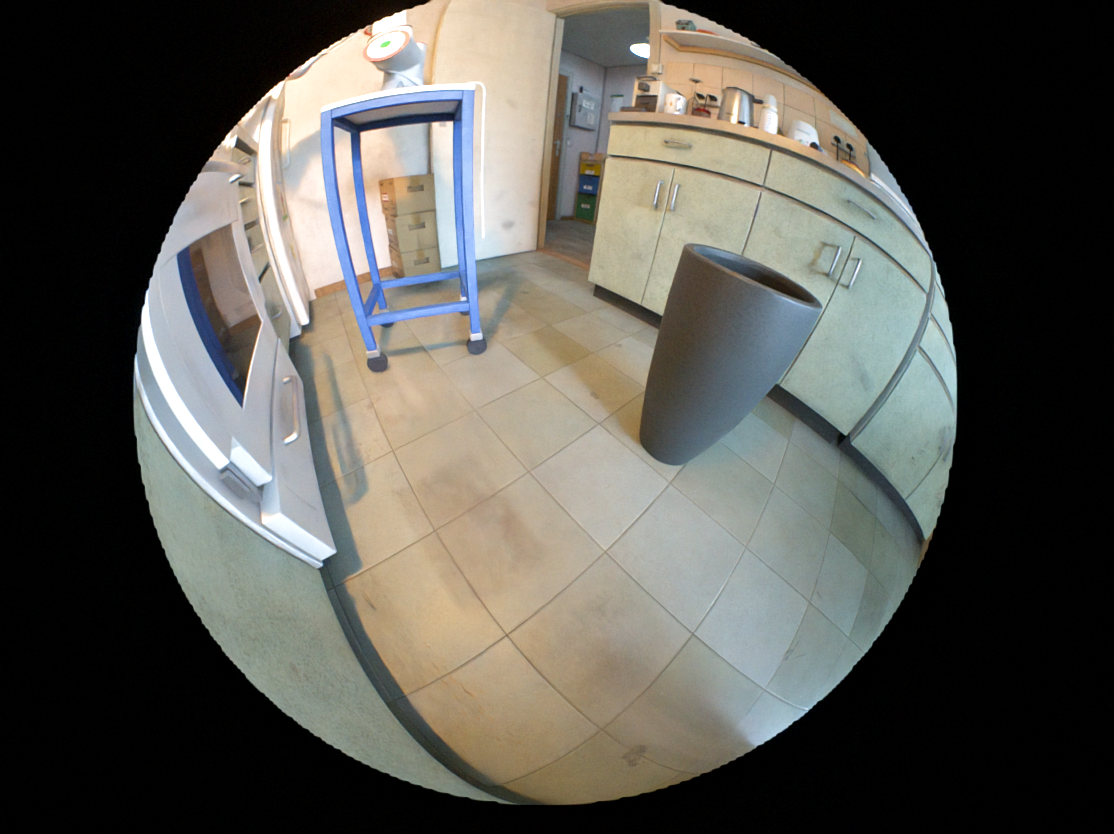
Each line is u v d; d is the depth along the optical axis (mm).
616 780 147
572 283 1557
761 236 666
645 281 1092
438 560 471
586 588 456
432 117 604
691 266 394
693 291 399
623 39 1274
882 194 239
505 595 437
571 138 2718
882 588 298
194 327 149
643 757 193
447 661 336
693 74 646
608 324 1208
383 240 1404
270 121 332
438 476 608
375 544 472
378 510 527
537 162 1573
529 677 331
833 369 636
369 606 380
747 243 714
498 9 538
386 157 1099
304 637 179
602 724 263
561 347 1037
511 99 1152
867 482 613
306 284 1182
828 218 473
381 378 839
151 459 63
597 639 385
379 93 336
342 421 693
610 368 964
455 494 580
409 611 390
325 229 1130
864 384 553
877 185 259
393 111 484
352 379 825
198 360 154
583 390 867
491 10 531
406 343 994
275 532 251
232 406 216
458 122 645
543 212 1932
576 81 2145
